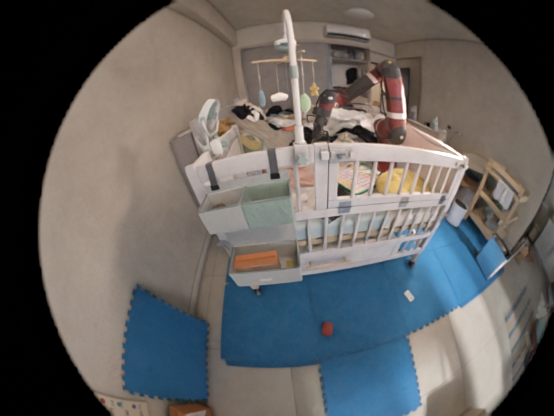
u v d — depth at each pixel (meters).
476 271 0.969
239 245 0.740
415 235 0.869
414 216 0.781
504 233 1.001
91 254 0.267
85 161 0.187
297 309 1.035
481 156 1.297
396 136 0.706
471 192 1.350
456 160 0.495
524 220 0.647
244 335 0.914
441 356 0.620
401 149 0.480
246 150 1.134
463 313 0.774
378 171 0.968
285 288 1.147
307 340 0.886
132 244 0.558
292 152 0.476
